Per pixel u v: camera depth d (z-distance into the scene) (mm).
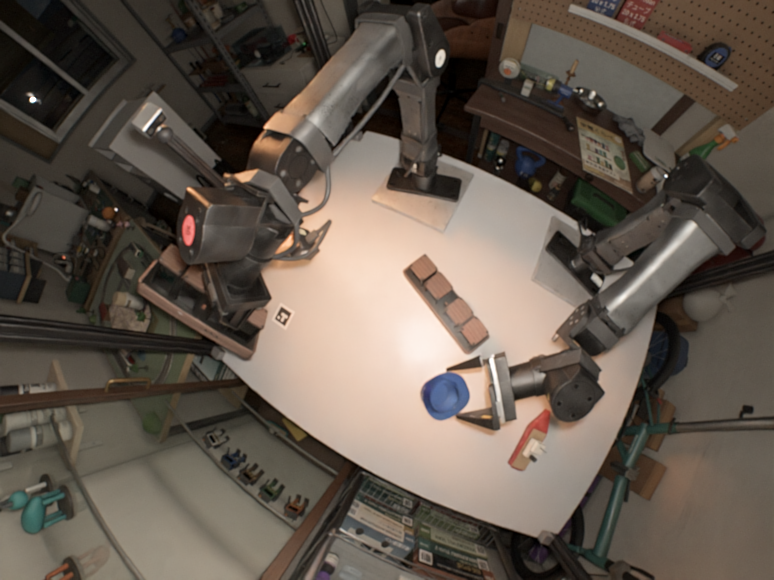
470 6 885
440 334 557
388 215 629
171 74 1260
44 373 397
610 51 453
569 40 549
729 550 260
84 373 533
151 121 200
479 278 573
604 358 494
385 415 532
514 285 561
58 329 192
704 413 555
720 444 441
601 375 487
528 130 640
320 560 309
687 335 799
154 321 669
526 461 445
